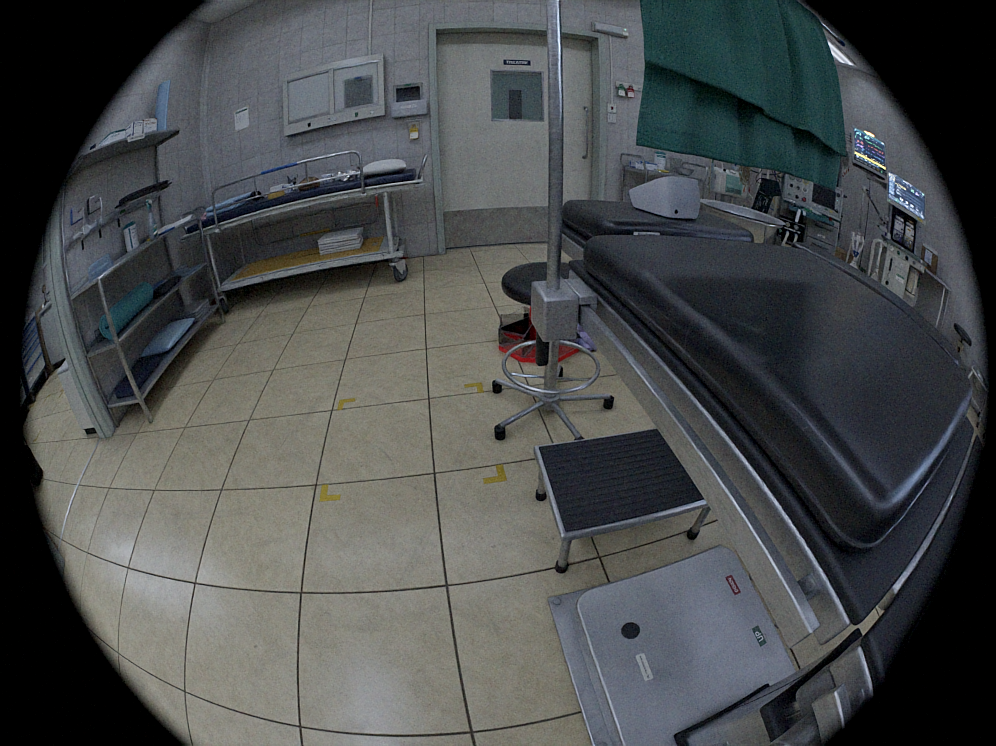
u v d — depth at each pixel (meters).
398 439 1.415
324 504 1.150
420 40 2.206
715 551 0.861
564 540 0.847
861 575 0.127
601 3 2.130
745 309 0.296
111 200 1.147
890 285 1.758
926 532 0.123
